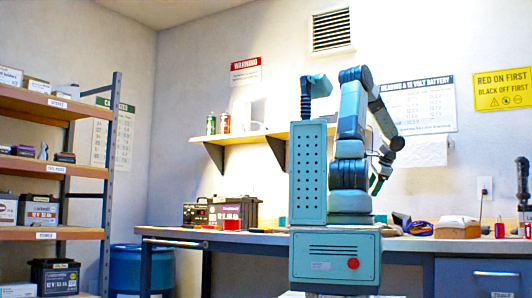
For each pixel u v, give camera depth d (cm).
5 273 237.9
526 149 194.9
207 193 300.4
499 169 200.8
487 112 207.7
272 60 286.4
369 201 127.1
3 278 236.5
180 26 341.6
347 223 123.7
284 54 281.8
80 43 293.2
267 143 278.9
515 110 200.1
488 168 203.8
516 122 199.1
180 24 342.0
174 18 331.7
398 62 237.9
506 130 201.3
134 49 333.7
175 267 287.3
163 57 347.1
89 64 298.6
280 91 279.3
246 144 288.0
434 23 229.1
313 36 268.4
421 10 234.3
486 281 143.4
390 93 237.7
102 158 302.3
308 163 126.6
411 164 213.1
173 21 337.0
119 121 317.0
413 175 224.5
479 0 216.6
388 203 229.8
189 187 310.5
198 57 324.9
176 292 303.3
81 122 290.5
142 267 240.8
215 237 210.9
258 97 288.3
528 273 136.1
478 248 145.5
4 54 247.3
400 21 240.5
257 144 283.1
